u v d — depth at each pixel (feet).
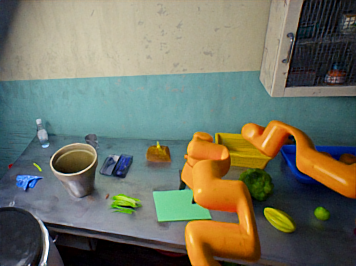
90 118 5.917
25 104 6.273
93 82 5.447
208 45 4.456
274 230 3.464
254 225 2.141
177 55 4.686
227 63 4.508
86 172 4.080
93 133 6.101
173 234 3.622
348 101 4.278
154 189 4.386
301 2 3.271
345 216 3.511
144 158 5.117
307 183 3.999
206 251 2.138
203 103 4.979
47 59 5.498
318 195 3.826
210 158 3.098
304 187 3.973
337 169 2.550
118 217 4.010
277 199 3.858
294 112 4.586
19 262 3.094
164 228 3.724
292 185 4.033
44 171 5.255
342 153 4.391
